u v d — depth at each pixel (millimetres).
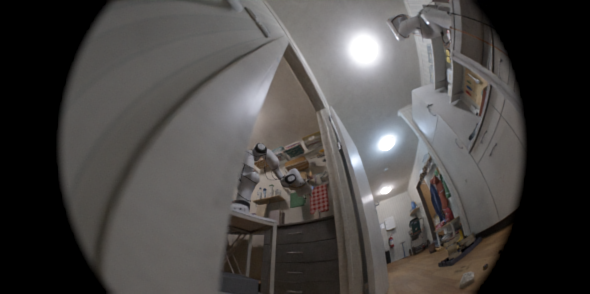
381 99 2069
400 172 3519
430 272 567
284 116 2386
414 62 1509
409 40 1284
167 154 70
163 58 84
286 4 1199
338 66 1776
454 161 928
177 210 64
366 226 748
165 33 83
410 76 1694
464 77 684
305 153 2504
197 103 105
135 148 56
